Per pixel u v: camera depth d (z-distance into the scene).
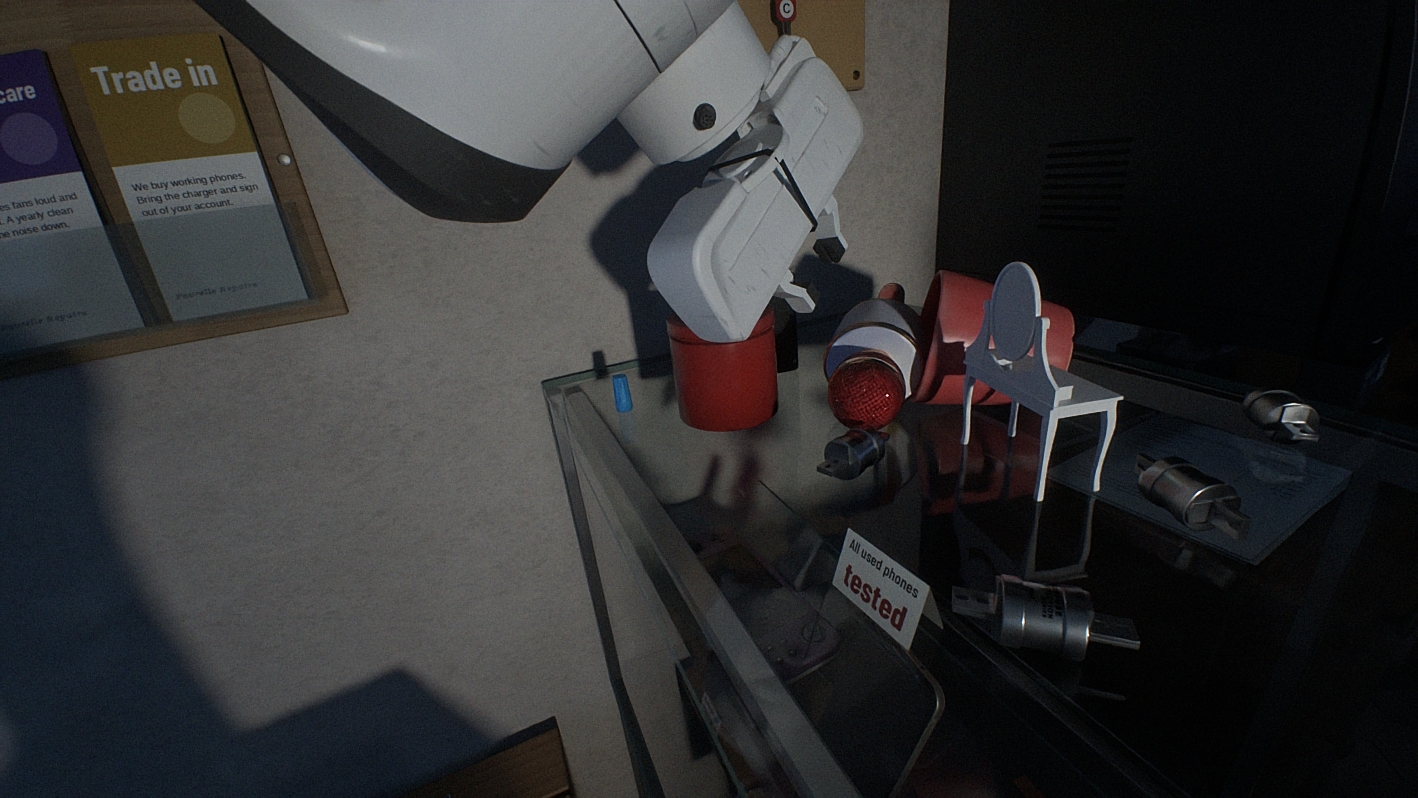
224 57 0.428
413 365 0.575
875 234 0.754
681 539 0.345
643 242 0.630
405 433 0.593
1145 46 0.512
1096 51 0.551
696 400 0.451
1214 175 0.489
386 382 0.570
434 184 0.195
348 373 0.553
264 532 0.568
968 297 0.403
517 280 0.589
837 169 0.379
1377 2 0.365
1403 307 0.472
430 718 0.715
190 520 0.538
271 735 0.638
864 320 0.432
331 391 0.552
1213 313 0.516
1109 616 0.224
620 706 0.739
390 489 0.605
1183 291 0.534
